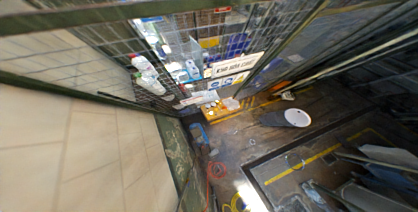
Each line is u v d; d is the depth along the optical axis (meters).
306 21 0.441
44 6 0.495
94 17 0.205
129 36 0.754
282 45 0.574
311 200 1.461
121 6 0.203
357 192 1.262
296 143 1.894
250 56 0.563
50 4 0.496
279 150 1.818
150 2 0.212
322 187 1.440
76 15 0.194
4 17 0.169
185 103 1.048
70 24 0.203
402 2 0.570
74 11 0.188
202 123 1.944
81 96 0.413
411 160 1.502
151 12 0.229
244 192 1.504
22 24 0.182
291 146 1.857
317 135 1.971
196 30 1.719
